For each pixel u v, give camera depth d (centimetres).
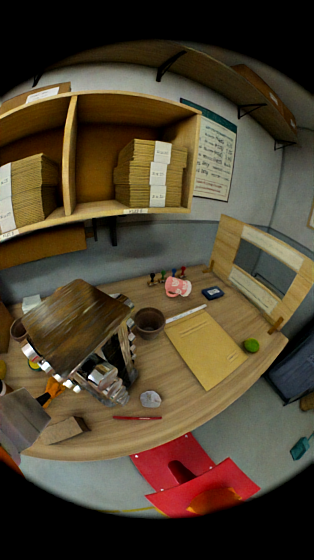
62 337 17.2
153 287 79.9
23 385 27.7
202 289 81.7
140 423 28.6
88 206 41.9
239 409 85.6
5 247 33.4
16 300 57.3
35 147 26.7
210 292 77.3
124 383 37.3
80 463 35.1
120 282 81.1
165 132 41.2
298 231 95.3
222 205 84.7
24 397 7.1
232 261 80.2
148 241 77.9
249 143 61.3
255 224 112.0
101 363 16.9
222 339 53.0
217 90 29.2
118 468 40.3
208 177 68.2
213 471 15.8
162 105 22.4
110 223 63.4
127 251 75.7
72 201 34.9
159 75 20.3
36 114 11.3
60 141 30.8
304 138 41.4
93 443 20.3
